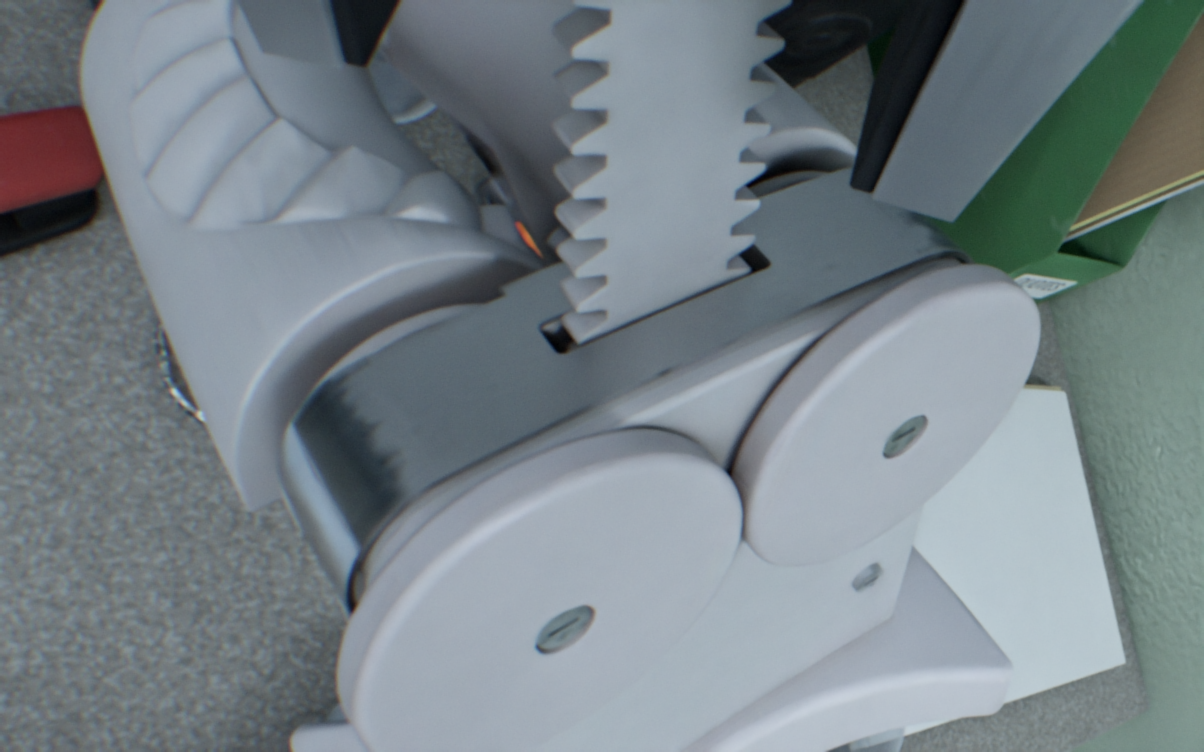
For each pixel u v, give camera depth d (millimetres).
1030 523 758
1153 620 871
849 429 116
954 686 201
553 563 91
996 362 132
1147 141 664
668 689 147
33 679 271
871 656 193
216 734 325
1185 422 837
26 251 285
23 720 265
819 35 560
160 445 325
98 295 309
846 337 107
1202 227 811
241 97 97
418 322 94
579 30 72
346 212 94
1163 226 828
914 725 616
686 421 102
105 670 294
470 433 88
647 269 97
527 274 107
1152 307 841
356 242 92
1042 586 753
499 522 82
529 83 126
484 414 89
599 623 105
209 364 90
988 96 69
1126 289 851
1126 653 865
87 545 296
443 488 85
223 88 99
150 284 99
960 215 720
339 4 60
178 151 95
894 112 72
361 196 96
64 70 298
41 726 270
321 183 94
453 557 80
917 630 201
